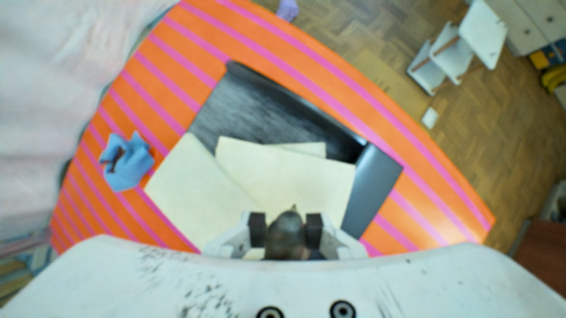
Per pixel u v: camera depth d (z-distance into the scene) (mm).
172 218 208
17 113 174
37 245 284
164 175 202
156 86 319
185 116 316
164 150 317
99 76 290
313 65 312
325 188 216
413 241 303
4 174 193
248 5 317
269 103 305
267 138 304
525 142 1034
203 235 208
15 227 243
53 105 225
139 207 317
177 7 322
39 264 466
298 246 93
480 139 1051
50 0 137
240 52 316
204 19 319
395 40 1078
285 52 314
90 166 322
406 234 303
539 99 1032
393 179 229
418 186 304
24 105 177
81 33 205
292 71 313
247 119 305
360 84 310
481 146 1050
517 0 723
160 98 318
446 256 54
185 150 199
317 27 1093
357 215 230
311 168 216
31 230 294
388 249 304
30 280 549
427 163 304
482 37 572
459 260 51
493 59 569
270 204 220
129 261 51
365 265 57
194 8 320
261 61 314
